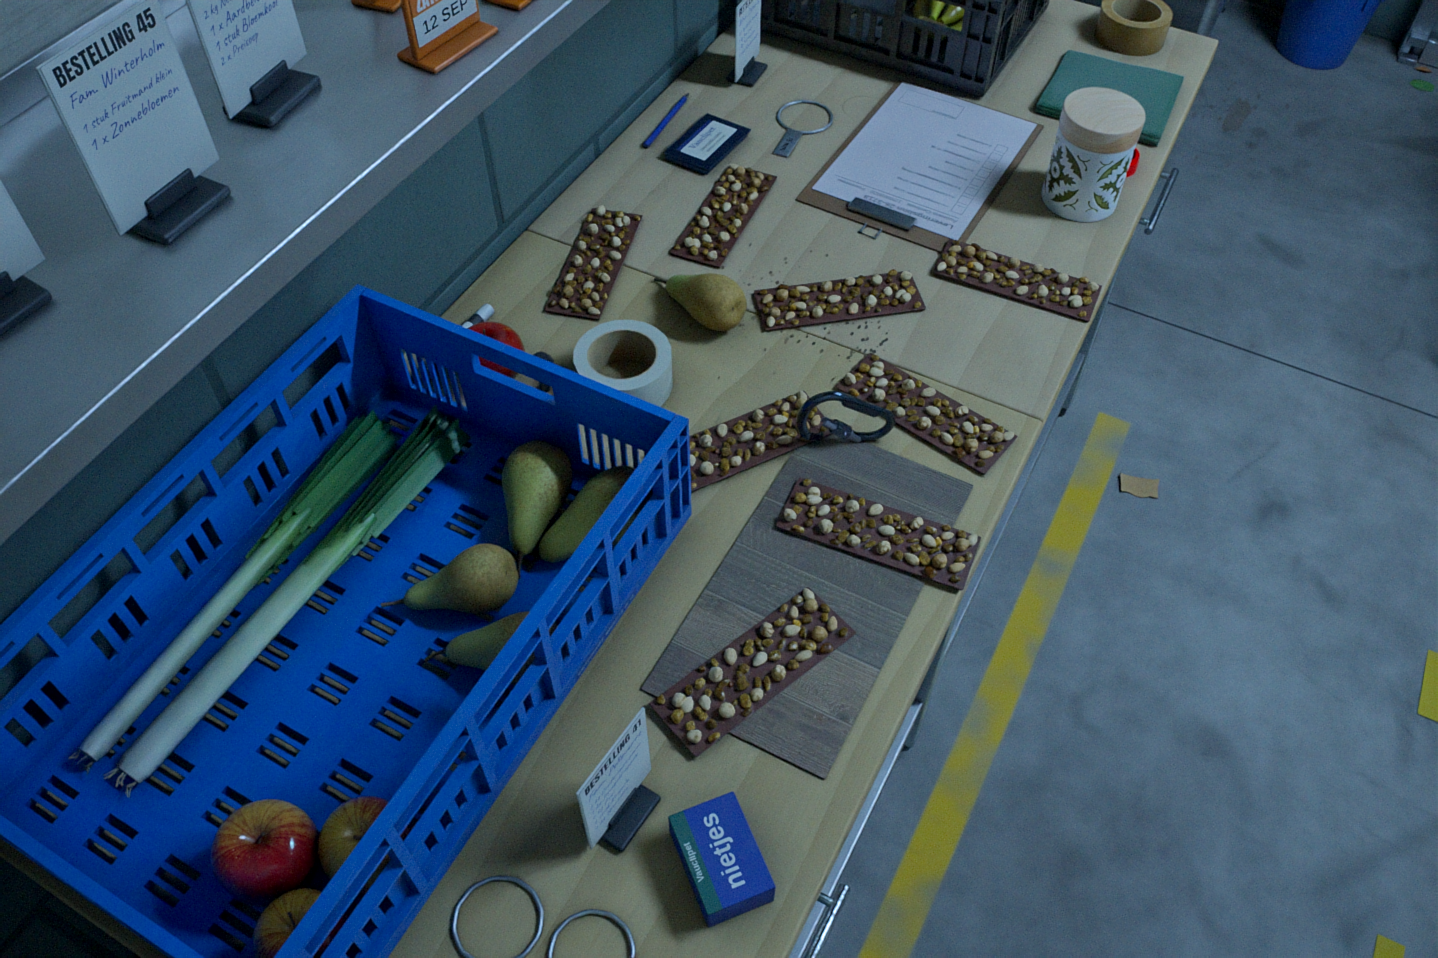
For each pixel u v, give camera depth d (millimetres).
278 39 789
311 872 914
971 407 1292
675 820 957
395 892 901
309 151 767
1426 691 2037
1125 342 2594
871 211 1490
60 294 680
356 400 1242
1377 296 2695
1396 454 2389
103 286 685
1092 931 1782
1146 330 2619
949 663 2082
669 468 1101
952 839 1877
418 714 1055
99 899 791
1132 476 2344
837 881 1638
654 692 1067
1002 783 1938
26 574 972
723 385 1313
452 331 1144
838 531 1173
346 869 807
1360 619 2136
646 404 1083
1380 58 3353
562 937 930
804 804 1002
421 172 1260
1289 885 1823
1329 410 2467
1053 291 1403
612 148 1593
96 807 984
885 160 1569
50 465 610
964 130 1614
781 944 927
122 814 980
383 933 904
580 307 1386
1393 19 3367
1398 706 2021
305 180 748
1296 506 2303
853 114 1644
